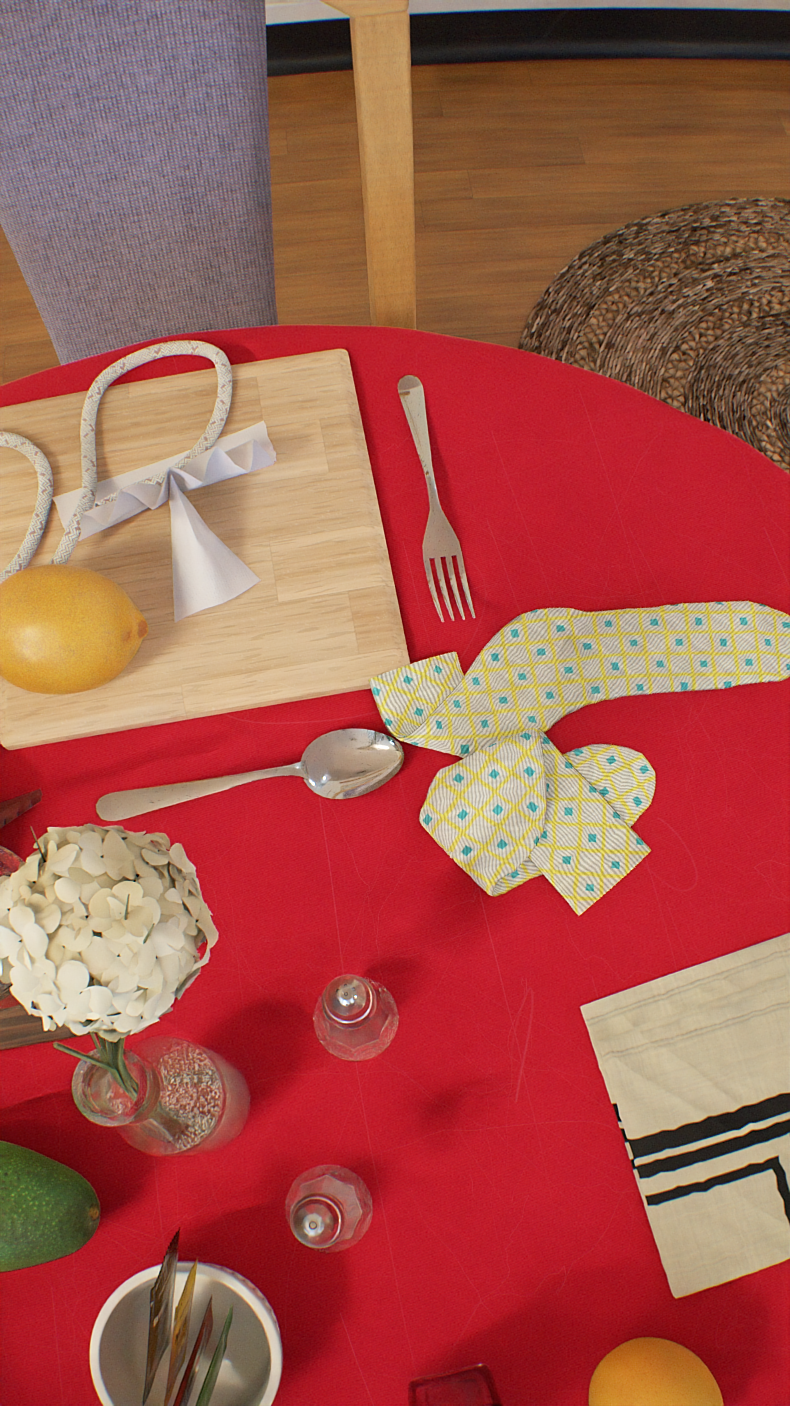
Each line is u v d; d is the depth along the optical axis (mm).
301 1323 545
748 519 715
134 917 324
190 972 352
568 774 646
